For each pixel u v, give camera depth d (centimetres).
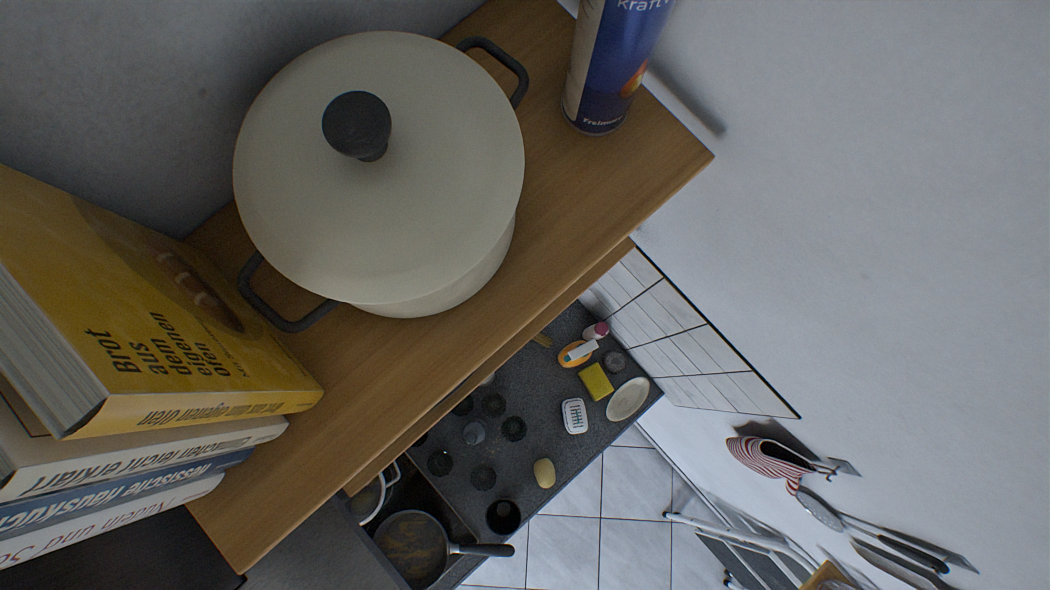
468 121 32.7
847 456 74.0
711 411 113.6
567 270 44.2
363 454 41.8
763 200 49.0
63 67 27.6
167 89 32.8
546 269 44.2
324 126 28.5
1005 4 24.7
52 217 26.9
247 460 41.7
